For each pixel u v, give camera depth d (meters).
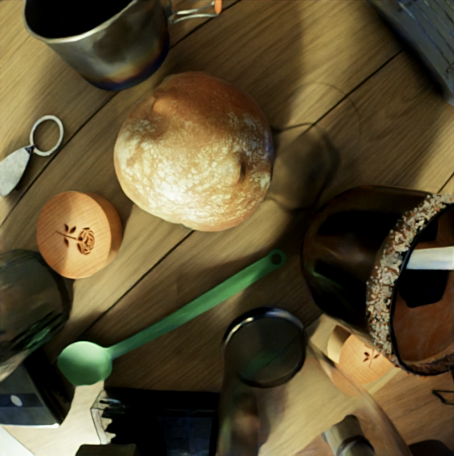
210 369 0.209
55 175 0.186
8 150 0.180
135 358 0.205
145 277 0.198
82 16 0.152
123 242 0.194
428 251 0.073
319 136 0.194
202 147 0.129
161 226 0.195
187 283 0.200
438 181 0.203
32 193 0.186
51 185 0.186
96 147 0.185
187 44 0.180
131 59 0.145
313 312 0.209
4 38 0.166
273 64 0.186
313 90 0.189
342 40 0.185
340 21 0.183
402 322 0.101
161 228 0.195
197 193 0.137
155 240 0.195
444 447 0.320
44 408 0.174
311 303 0.208
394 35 0.186
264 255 0.201
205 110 0.129
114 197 0.190
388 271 0.086
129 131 0.139
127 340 0.187
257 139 0.145
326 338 0.212
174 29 0.178
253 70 0.185
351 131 0.195
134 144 0.134
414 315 0.101
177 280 0.200
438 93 0.195
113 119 0.184
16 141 0.180
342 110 0.192
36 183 0.185
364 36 0.186
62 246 0.168
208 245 0.198
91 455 0.152
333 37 0.185
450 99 0.186
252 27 0.181
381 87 0.192
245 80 0.186
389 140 0.197
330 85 0.189
